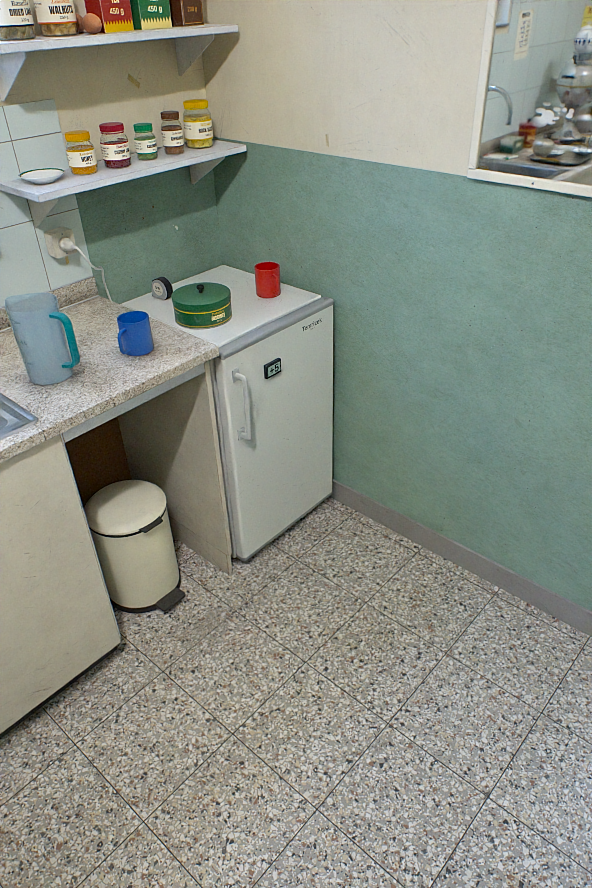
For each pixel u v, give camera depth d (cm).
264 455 205.9
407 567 223.0
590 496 176.5
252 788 163.1
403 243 179.9
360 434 227.7
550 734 172.5
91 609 173.8
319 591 215.3
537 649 194.3
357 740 172.6
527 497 191.1
